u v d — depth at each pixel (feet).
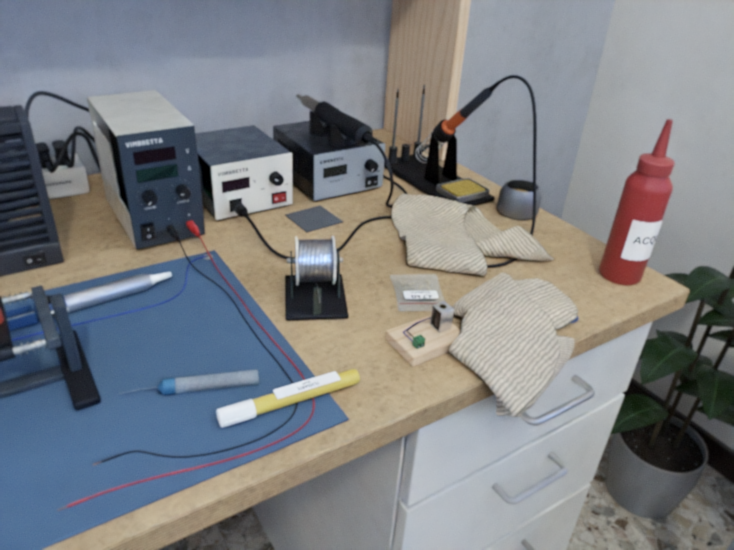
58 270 2.304
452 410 1.890
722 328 4.524
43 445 1.586
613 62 4.743
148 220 2.401
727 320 3.660
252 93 3.384
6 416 1.663
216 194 2.626
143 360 1.889
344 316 2.135
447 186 3.006
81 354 1.852
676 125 4.437
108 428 1.648
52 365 1.846
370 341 2.047
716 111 4.170
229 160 2.621
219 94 3.284
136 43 2.938
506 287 2.242
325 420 1.720
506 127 4.621
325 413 1.743
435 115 3.429
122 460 1.561
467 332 2.004
